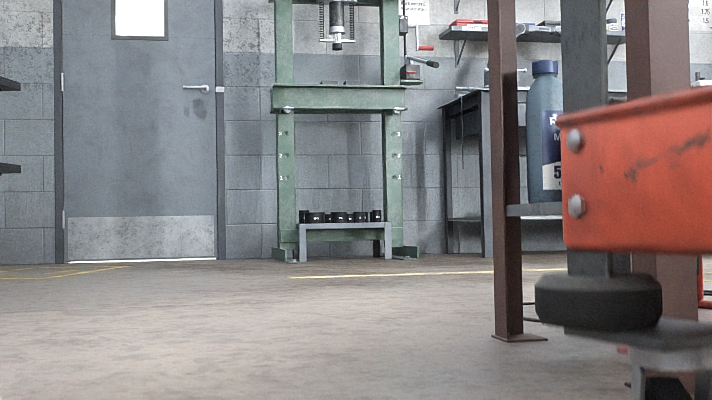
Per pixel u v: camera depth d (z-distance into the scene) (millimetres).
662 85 895
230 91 4783
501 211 1322
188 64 4739
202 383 1007
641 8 908
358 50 4947
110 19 4659
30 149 4549
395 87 4459
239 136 4785
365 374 1046
